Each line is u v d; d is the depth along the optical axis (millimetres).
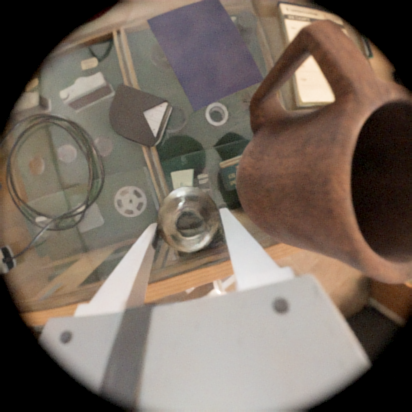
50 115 204
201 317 71
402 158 126
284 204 123
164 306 78
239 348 58
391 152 134
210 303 75
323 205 87
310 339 56
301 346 55
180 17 213
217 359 56
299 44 85
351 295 1424
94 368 57
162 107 209
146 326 69
